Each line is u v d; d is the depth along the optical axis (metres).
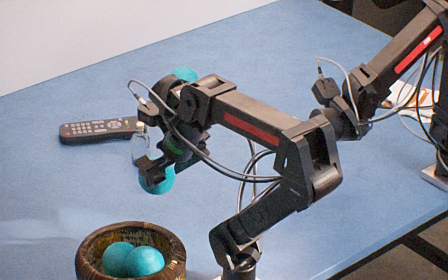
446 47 2.096
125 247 1.921
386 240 2.116
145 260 1.861
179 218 2.139
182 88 1.790
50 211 2.145
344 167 2.314
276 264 2.024
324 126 1.664
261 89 2.593
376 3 3.679
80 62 2.646
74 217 2.130
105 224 2.114
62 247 2.047
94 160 2.307
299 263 2.029
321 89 2.122
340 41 2.826
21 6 2.449
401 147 2.390
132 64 2.681
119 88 2.576
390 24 4.147
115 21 2.663
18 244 2.050
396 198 2.220
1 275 1.968
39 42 2.532
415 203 2.207
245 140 2.394
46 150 2.334
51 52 2.570
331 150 1.673
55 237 2.073
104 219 2.128
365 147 2.385
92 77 2.618
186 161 1.912
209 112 1.782
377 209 2.185
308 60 2.728
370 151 2.372
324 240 2.092
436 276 3.214
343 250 2.067
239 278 1.893
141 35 2.743
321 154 1.711
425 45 2.022
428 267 3.248
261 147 2.372
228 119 1.742
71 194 2.197
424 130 2.215
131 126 2.380
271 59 2.726
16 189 2.205
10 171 2.261
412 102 2.539
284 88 2.600
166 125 1.911
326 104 2.126
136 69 2.659
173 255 1.908
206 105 1.757
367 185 2.258
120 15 2.665
